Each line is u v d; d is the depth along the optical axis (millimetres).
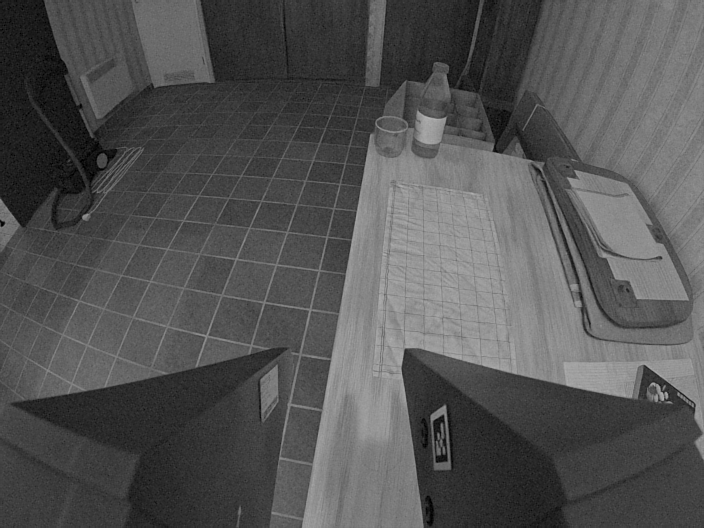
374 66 2527
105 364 1105
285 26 2357
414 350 106
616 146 809
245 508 50
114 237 1538
